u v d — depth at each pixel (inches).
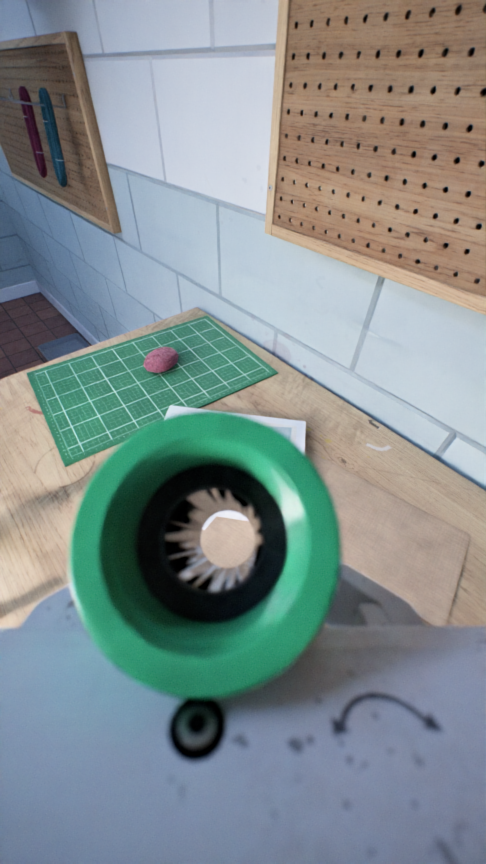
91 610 1.98
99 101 32.90
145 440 2.30
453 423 20.48
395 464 21.56
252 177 23.25
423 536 18.07
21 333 87.86
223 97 22.00
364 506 19.30
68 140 39.85
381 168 16.09
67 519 18.78
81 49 31.17
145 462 2.27
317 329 25.28
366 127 15.76
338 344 24.41
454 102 13.09
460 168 13.88
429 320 18.67
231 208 26.24
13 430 23.40
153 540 2.61
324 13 14.92
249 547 17.59
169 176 30.11
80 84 32.50
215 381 27.05
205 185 27.15
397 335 20.56
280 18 16.23
